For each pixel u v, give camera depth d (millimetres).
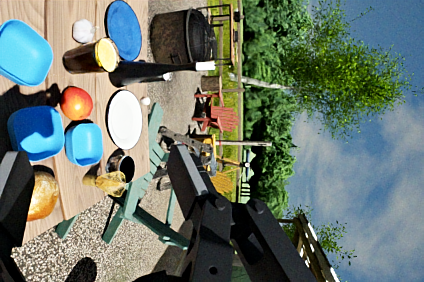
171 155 111
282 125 41481
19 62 292
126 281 1843
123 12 570
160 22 2128
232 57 4008
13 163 67
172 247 3185
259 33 39589
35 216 301
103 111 543
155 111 1266
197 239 68
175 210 3314
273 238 76
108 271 1578
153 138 1257
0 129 275
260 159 41840
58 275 1079
